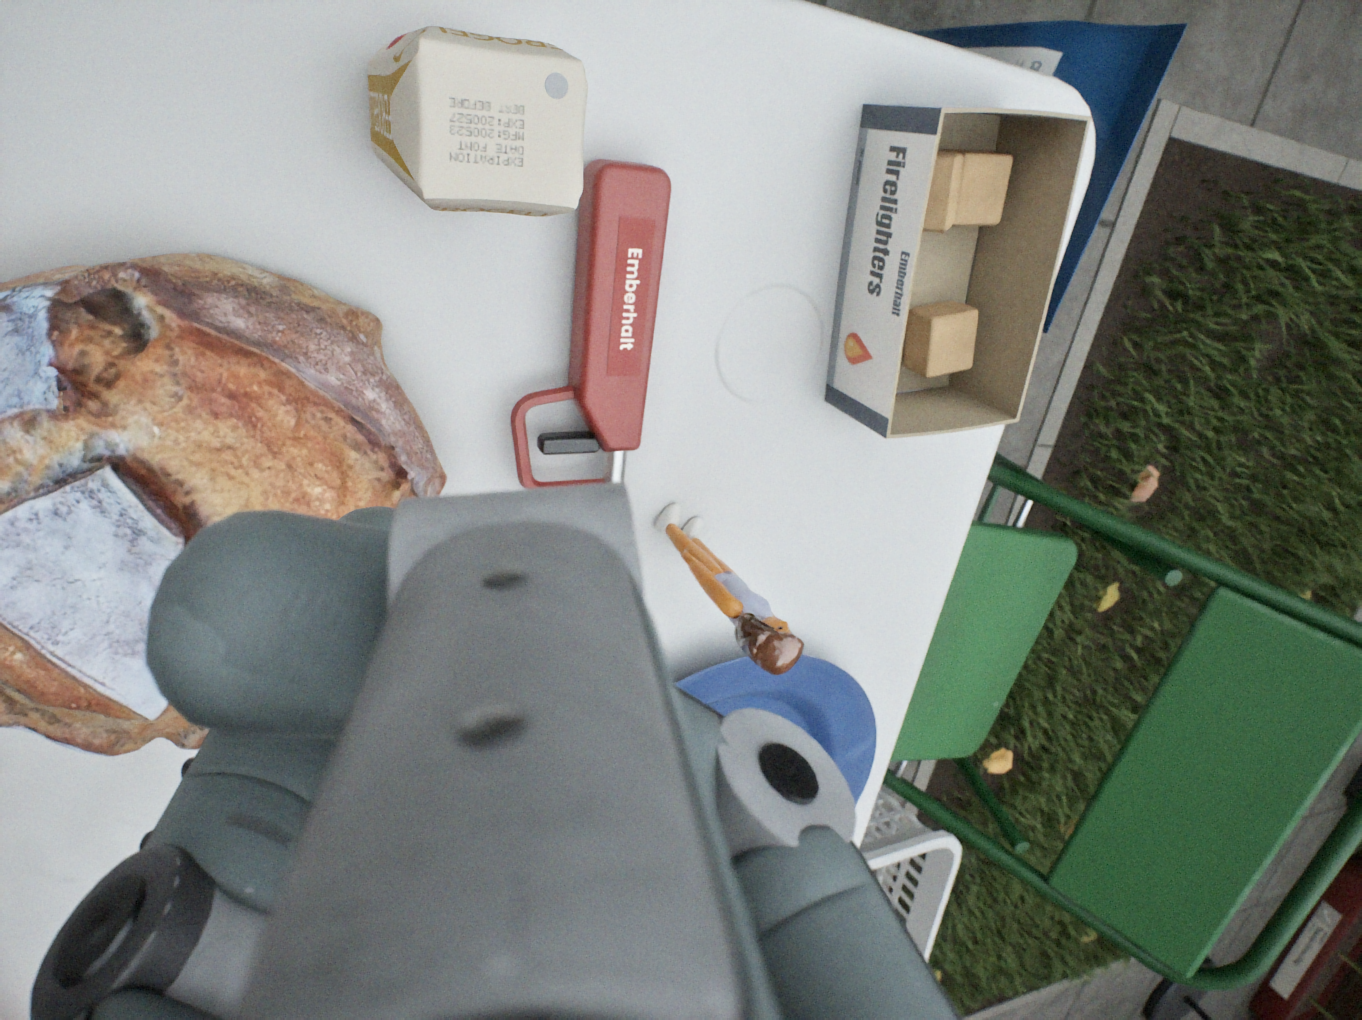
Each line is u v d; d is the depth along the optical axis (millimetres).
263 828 76
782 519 415
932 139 303
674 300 341
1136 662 1965
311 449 247
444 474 311
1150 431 1653
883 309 342
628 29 291
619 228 298
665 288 337
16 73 232
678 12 295
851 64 329
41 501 215
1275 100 1418
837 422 403
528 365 328
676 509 381
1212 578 828
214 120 254
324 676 59
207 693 56
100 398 219
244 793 77
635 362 322
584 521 51
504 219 301
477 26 272
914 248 319
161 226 260
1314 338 1744
